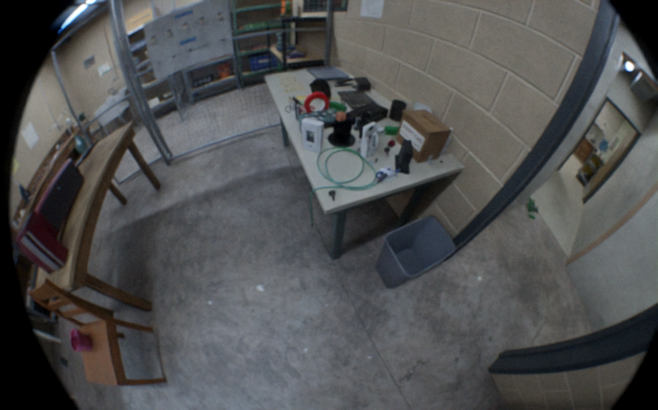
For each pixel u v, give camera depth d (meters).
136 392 0.410
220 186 1.564
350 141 0.814
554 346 0.487
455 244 1.017
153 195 1.428
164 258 1.107
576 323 0.879
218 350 0.836
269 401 0.703
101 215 1.165
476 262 1.334
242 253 1.242
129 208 1.295
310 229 1.406
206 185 1.558
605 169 1.592
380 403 0.751
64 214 0.334
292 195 1.570
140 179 1.533
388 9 0.771
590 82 0.195
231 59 2.607
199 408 0.550
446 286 1.216
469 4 0.403
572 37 0.155
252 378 0.776
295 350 0.923
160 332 0.785
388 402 0.754
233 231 1.330
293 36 2.440
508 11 0.295
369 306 1.122
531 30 0.273
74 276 0.275
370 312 1.099
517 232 1.540
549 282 1.204
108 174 0.686
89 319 0.536
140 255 1.065
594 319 0.767
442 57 0.678
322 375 0.848
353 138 0.829
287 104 1.022
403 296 1.169
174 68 1.005
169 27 0.697
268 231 1.363
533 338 0.907
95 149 0.748
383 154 0.803
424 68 0.803
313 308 1.088
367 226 1.460
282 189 1.598
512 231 1.542
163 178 1.568
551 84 0.320
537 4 0.182
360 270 1.259
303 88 1.181
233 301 1.042
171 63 0.953
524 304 1.101
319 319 1.052
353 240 1.384
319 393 0.777
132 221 1.222
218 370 0.757
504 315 1.064
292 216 1.455
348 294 1.163
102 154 0.706
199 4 0.691
